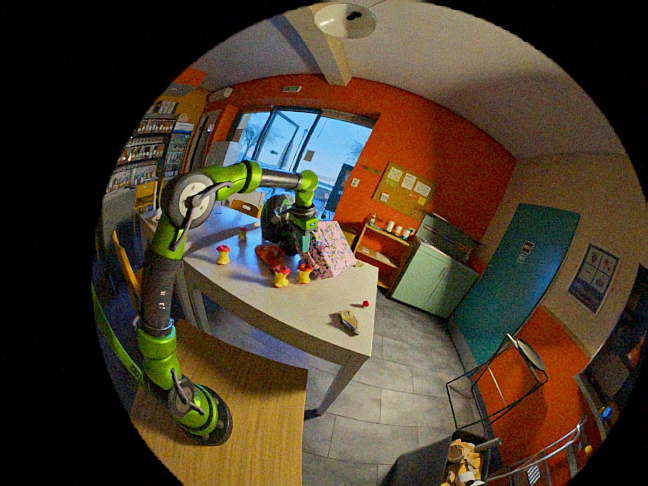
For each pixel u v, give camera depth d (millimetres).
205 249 465
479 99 942
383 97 1479
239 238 629
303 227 422
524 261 1335
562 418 326
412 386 1213
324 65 849
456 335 2029
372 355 1375
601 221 408
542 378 713
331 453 560
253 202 1322
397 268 2261
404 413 959
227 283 413
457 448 418
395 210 2252
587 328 483
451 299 2253
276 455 203
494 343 1374
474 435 470
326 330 468
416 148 1840
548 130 619
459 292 2199
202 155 1648
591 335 425
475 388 1338
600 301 410
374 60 828
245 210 1130
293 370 459
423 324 2159
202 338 345
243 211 1131
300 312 481
